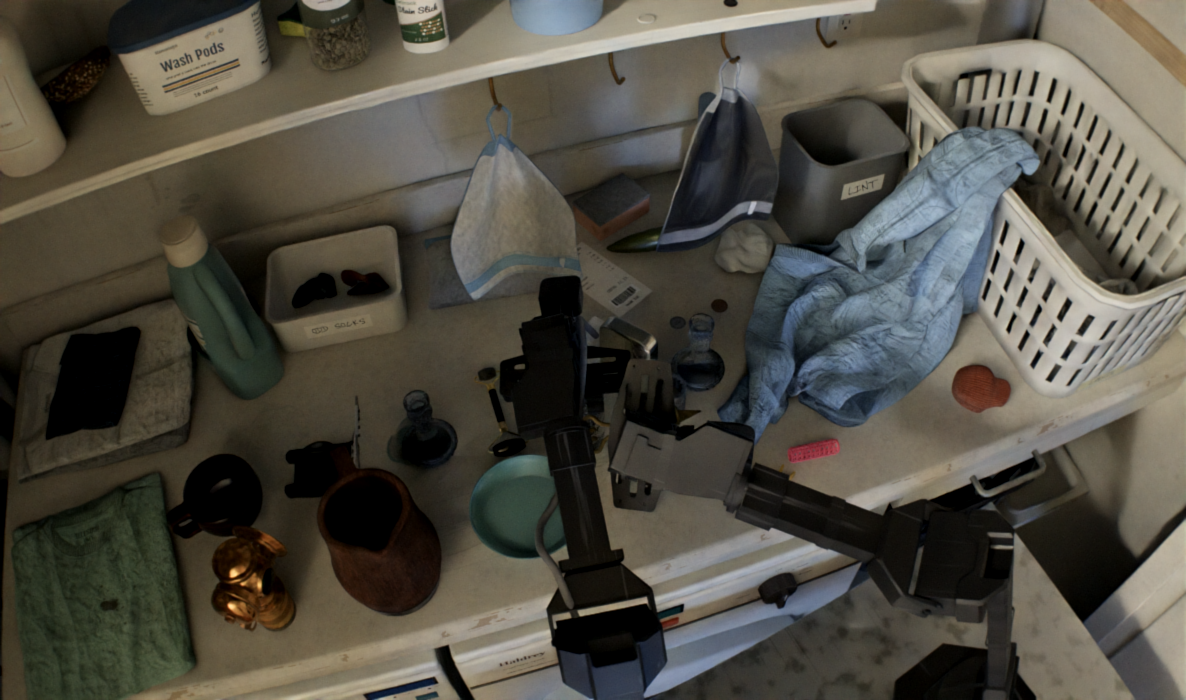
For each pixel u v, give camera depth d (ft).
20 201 2.744
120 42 2.717
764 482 2.529
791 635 3.639
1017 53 4.340
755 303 4.180
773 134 4.955
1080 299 3.324
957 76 4.330
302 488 3.731
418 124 4.276
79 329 4.249
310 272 4.512
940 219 3.634
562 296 3.305
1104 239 4.333
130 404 3.926
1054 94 4.440
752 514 2.501
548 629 3.540
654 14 3.187
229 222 4.327
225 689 3.231
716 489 2.509
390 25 3.231
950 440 3.792
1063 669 3.413
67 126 3.009
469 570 3.520
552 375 2.891
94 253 4.148
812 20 4.483
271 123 2.908
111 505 3.696
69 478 3.822
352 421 3.988
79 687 3.101
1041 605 3.616
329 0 2.811
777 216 4.620
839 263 3.930
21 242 3.915
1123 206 4.140
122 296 4.342
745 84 4.701
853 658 3.552
